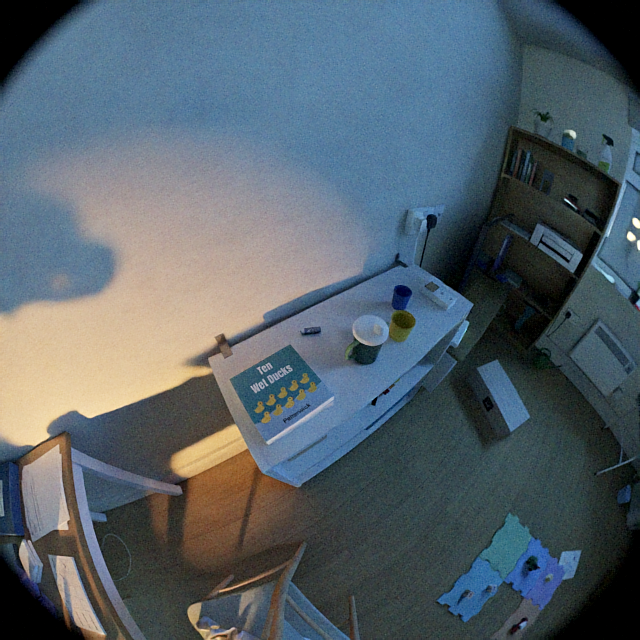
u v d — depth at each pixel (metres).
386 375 0.463
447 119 0.472
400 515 0.734
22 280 0.136
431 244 0.891
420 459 0.921
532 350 1.331
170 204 0.281
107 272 0.265
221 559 0.564
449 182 0.692
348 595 0.463
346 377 0.463
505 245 1.146
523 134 0.675
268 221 0.415
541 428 0.881
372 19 0.171
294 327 0.563
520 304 1.395
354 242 0.600
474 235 1.218
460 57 0.293
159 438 0.576
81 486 0.256
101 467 0.381
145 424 0.504
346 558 0.607
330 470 0.918
